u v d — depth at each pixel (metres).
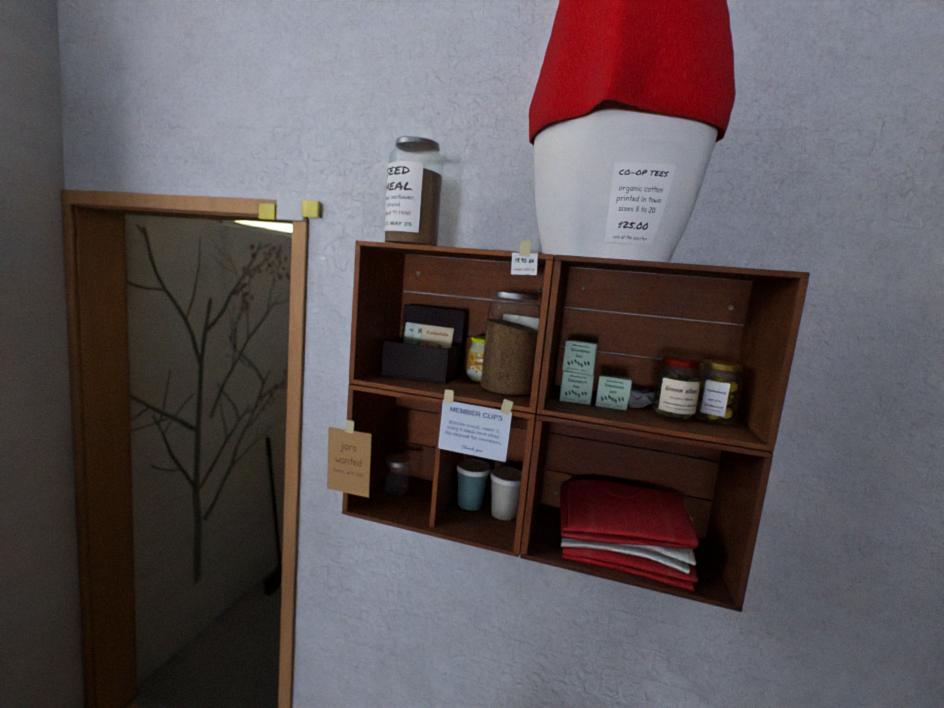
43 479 1.555
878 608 1.016
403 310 1.224
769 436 0.808
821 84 0.927
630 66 0.750
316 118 1.235
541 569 1.221
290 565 1.427
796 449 1.021
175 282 1.948
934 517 0.966
